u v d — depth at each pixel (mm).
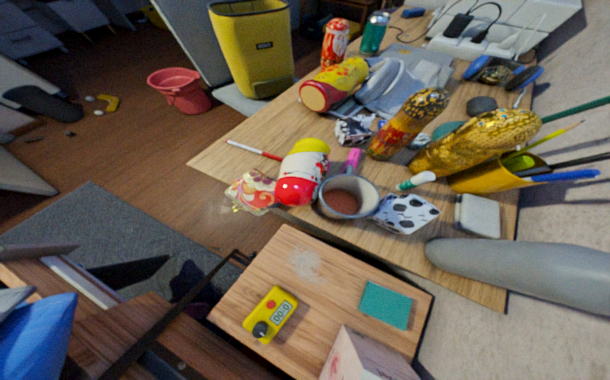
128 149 1232
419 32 679
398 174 345
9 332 189
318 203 252
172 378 223
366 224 293
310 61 1892
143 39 2040
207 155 356
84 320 250
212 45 759
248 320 301
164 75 1268
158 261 727
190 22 658
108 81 1620
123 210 1004
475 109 420
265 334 292
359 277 360
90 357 213
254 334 282
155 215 1001
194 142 1280
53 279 318
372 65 482
